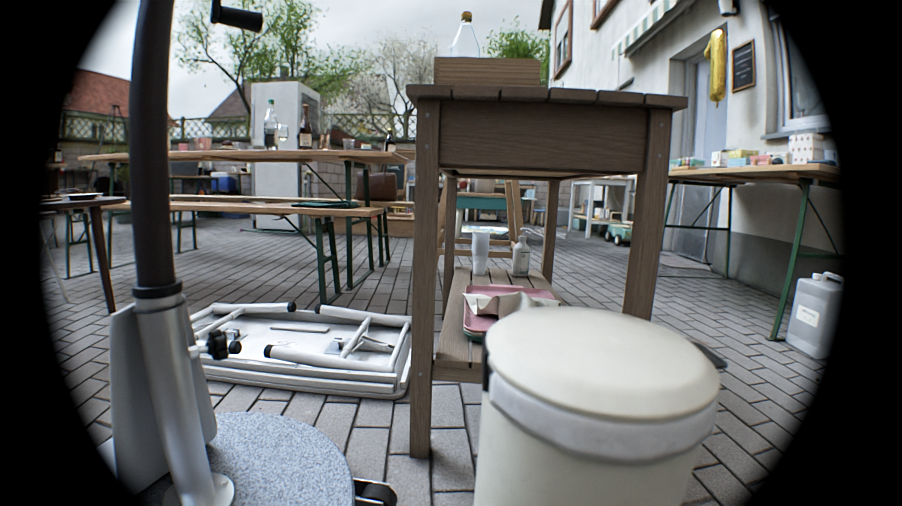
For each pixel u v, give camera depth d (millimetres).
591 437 300
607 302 1877
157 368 425
